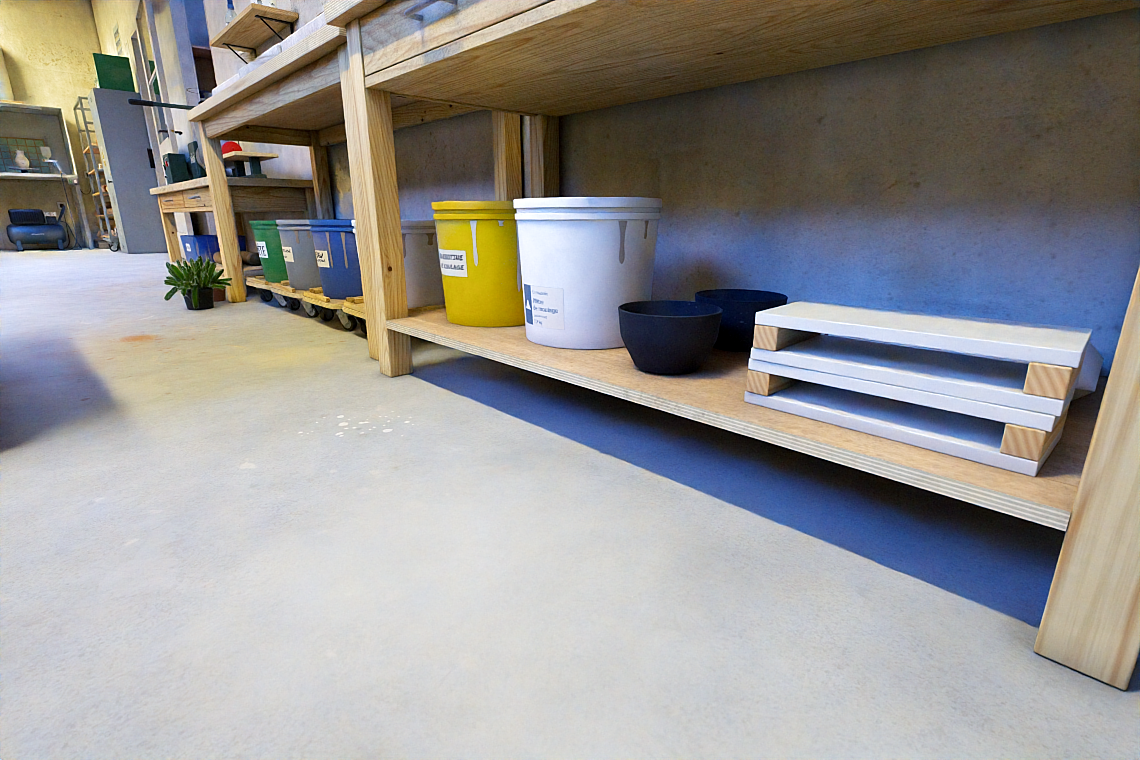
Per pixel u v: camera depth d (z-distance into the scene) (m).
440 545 0.664
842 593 0.577
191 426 1.045
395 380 1.331
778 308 0.711
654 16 0.762
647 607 0.557
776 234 1.175
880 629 0.527
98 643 0.514
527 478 0.832
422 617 0.545
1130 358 0.415
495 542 0.669
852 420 0.631
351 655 0.498
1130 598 0.441
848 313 0.673
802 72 1.075
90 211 7.219
